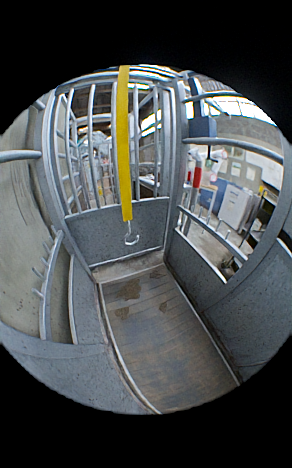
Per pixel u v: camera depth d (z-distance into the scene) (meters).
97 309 0.780
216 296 0.547
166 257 1.172
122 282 0.957
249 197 1.253
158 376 0.311
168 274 1.016
